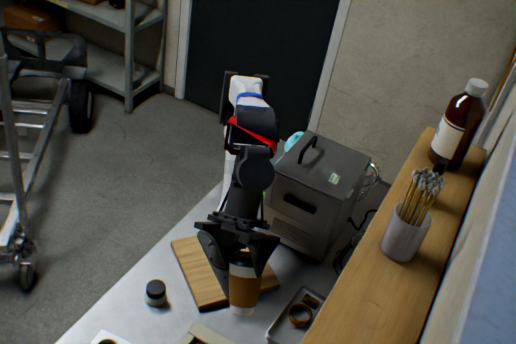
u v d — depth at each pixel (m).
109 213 2.546
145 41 3.271
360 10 2.558
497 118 1.322
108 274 2.281
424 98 2.623
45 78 3.315
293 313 1.218
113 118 3.115
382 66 2.643
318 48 2.775
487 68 2.417
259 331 1.173
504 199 0.491
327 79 2.819
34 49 3.302
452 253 0.844
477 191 0.915
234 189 0.942
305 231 1.310
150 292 1.160
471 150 1.091
